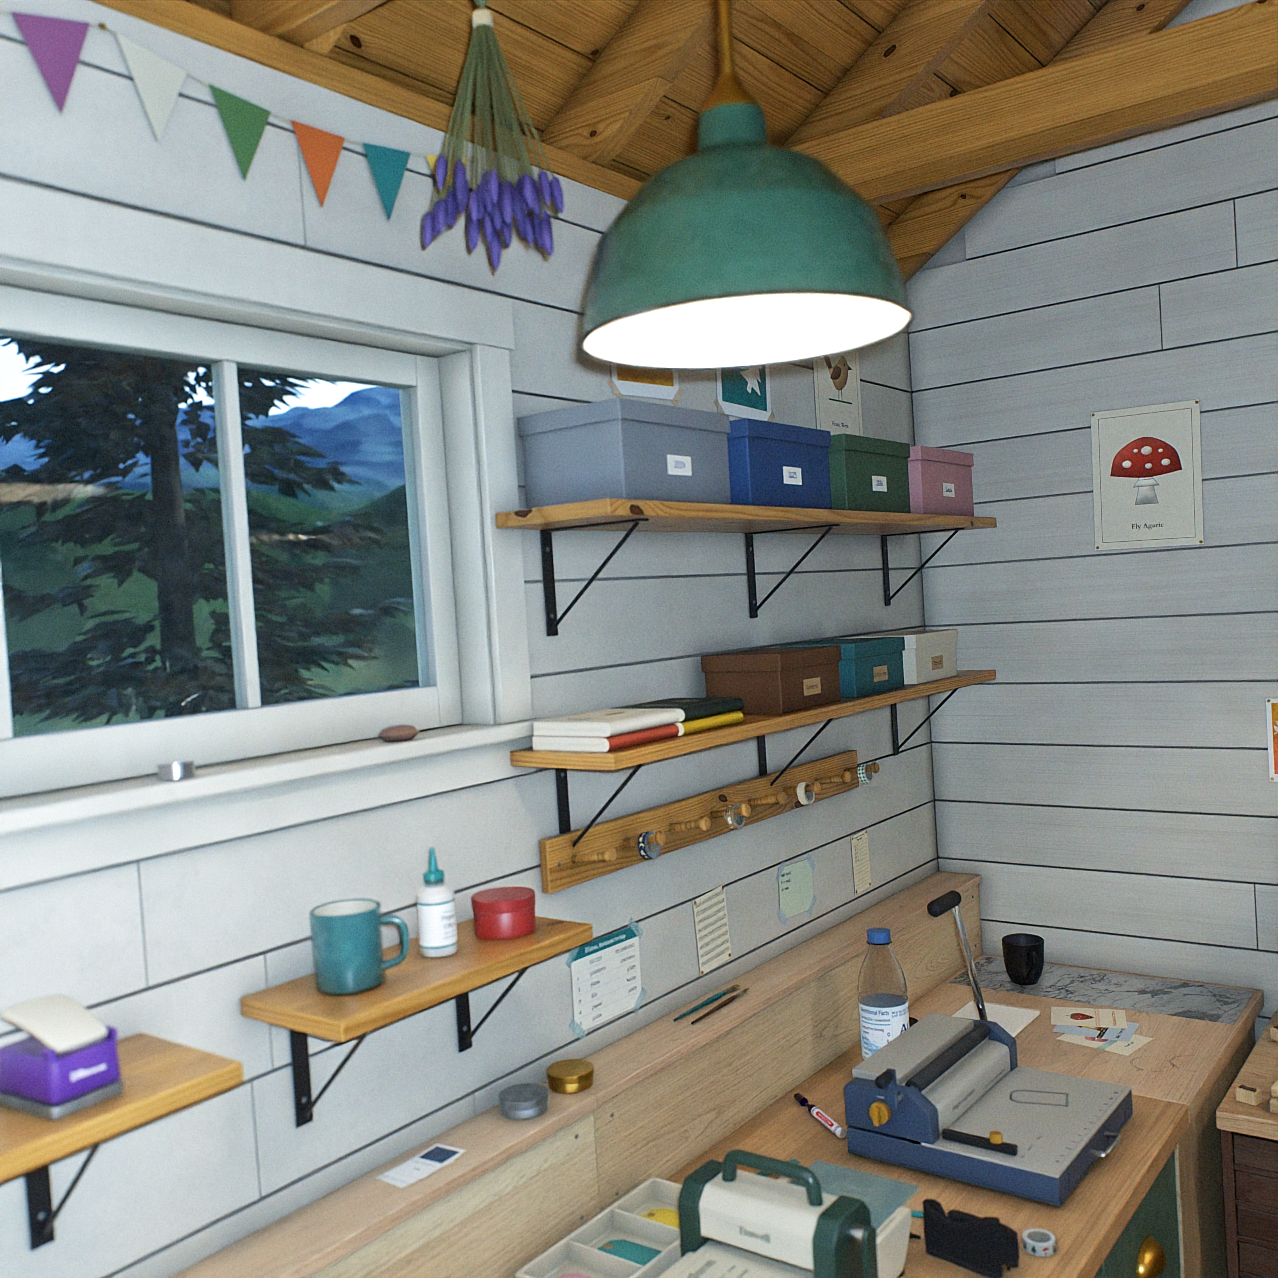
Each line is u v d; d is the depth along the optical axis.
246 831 1.387
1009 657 2.800
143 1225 1.285
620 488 1.669
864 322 1.195
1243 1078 2.183
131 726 1.351
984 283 2.781
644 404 1.703
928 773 2.909
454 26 1.742
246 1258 1.333
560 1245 1.619
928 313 2.866
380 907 1.404
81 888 1.243
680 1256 1.606
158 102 1.337
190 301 1.370
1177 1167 2.019
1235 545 2.513
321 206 1.517
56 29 1.248
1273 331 2.440
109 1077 1.107
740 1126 2.024
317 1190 1.463
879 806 2.696
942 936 2.699
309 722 1.544
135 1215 1.278
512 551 1.753
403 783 1.577
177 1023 1.324
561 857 1.810
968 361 2.815
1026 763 2.791
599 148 1.943
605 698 1.935
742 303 1.256
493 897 1.577
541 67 1.891
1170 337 2.551
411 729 1.576
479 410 1.716
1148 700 2.621
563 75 1.929
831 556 2.556
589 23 1.866
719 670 2.099
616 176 2.001
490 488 1.721
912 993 2.567
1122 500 2.627
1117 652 2.654
